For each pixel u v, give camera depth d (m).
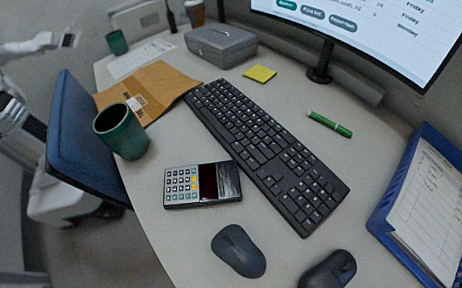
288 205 0.284
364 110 0.433
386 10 0.223
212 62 0.576
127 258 0.850
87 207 0.750
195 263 0.255
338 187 0.300
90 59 1.079
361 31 0.291
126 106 0.312
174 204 0.293
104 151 0.367
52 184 0.733
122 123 0.289
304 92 0.477
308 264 0.244
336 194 0.288
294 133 0.396
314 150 0.368
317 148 0.370
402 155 0.344
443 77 0.263
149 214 0.304
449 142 0.285
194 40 0.566
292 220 0.274
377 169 0.330
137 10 0.701
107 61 0.699
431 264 0.181
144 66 0.617
